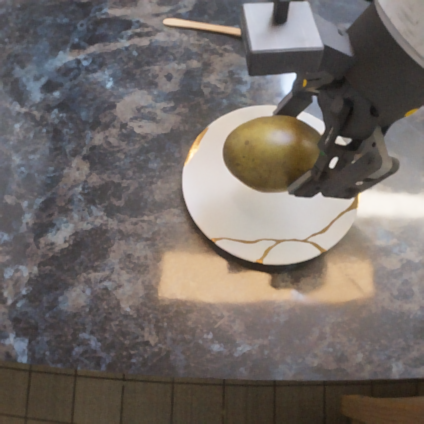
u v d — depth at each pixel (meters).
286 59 0.227
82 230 0.484
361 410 1.013
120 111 0.545
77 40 0.594
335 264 0.472
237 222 0.478
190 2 0.624
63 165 0.515
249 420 1.188
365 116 0.272
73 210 0.493
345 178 0.287
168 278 0.465
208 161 0.502
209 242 0.480
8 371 1.225
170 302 0.455
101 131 0.534
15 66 0.577
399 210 0.497
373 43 0.232
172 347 0.437
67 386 1.215
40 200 0.498
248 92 0.558
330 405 1.204
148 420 1.184
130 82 0.563
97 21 0.609
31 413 1.179
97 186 0.505
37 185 0.505
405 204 0.500
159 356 0.433
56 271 0.465
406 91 0.239
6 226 0.485
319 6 0.625
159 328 0.444
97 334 0.440
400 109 0.255
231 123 0.516
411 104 0.251
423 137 0.537
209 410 1.198
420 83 0.232
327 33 0.235
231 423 1.185
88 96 0.555
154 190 0.504
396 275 0.467
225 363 0.431
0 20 0.616
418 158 0.525
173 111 0.546
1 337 0.436
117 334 0.441
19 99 0.554
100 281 0.462
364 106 0.273
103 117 0.542
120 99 0.553
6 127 0.537
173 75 0.568
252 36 0.223
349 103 0.283
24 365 1.234
